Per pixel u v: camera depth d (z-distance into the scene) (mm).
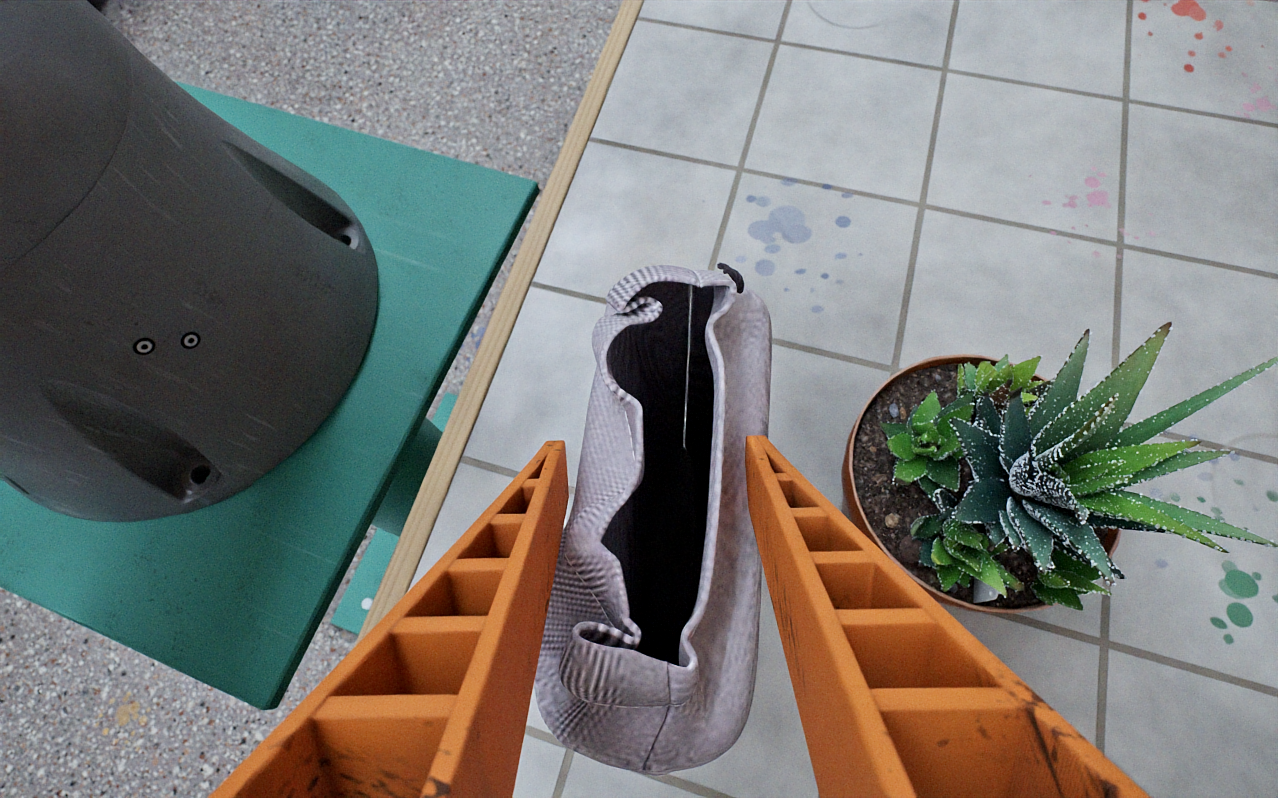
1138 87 390
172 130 290
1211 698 272
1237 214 355
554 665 129
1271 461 306
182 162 292
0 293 246
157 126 281
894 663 82
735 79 409
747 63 413
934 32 415
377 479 368
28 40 235
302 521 362
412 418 381
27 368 272
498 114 1586
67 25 251
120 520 361
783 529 103
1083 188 366
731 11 431
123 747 1113
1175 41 402
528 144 1547
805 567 92
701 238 367
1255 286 339
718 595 131
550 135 1554
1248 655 277
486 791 72
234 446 349
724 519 136
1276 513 297
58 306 262
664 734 120
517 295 360
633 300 145
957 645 77
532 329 352
